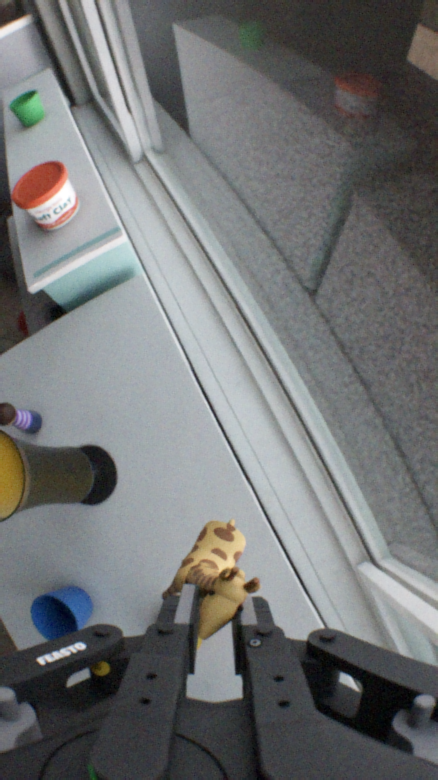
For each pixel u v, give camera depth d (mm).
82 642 71
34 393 346
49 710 51
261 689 53
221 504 313
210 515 311
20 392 348
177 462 323
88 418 337
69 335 360
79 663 63
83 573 301
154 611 290
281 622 283
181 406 336
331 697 70
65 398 343
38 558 305
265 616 104
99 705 64
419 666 57
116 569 301
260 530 305
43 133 379
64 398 343
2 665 51
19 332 1253
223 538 192
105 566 302
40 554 306
